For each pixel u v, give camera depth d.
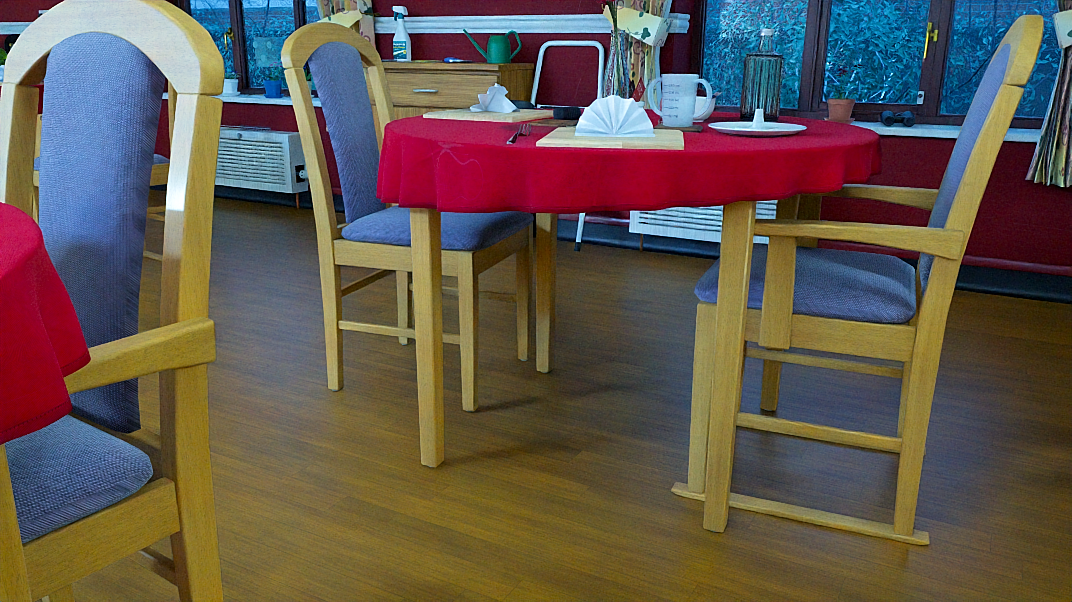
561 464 1.955
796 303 1.622
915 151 3.392
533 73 4.125
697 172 1.398
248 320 2.968
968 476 1.914
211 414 2.207
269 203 5.172
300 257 3.862
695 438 1.772
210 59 0.930
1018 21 1.542
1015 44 1.448
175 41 0.945
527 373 2.502
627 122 1.520
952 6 3.421
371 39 4.468
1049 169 3.064
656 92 3.733
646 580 1.530
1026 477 1.912
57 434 0.980
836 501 1.804
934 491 1.848
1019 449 2.046
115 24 1.012
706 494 1.662
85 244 1.030
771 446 2.052
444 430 2.125
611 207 1.423
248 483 1.860
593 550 1.621
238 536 1.658
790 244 1.558
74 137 1.034
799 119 2.061
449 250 2.128
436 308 1.828
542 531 1.683
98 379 0.838
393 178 1.698
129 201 1.003
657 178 1.393
